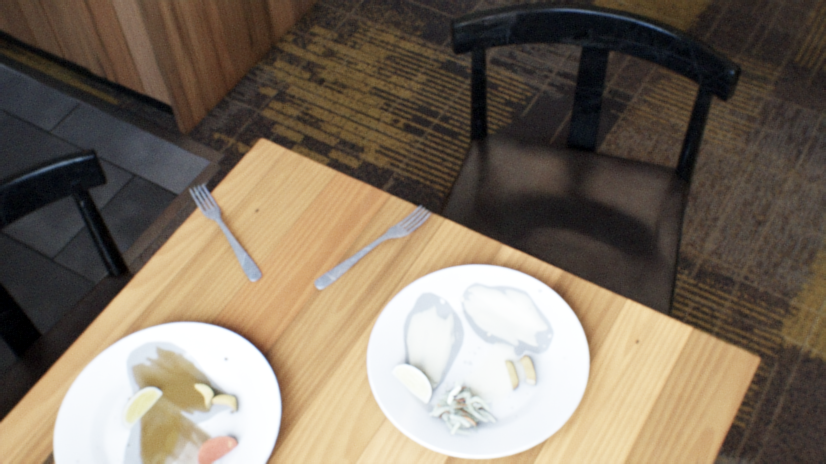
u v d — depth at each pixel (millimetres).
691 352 1300
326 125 2601
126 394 1299
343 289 1389
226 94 2687
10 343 1665
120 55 2494
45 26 2597
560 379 1266
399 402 1256
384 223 1455
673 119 2549
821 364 2108
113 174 2540
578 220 1786
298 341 1342
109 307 1392
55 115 2679
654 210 1791
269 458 1242
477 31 1725
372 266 1410
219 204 1494
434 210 2412
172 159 2559
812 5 2779
